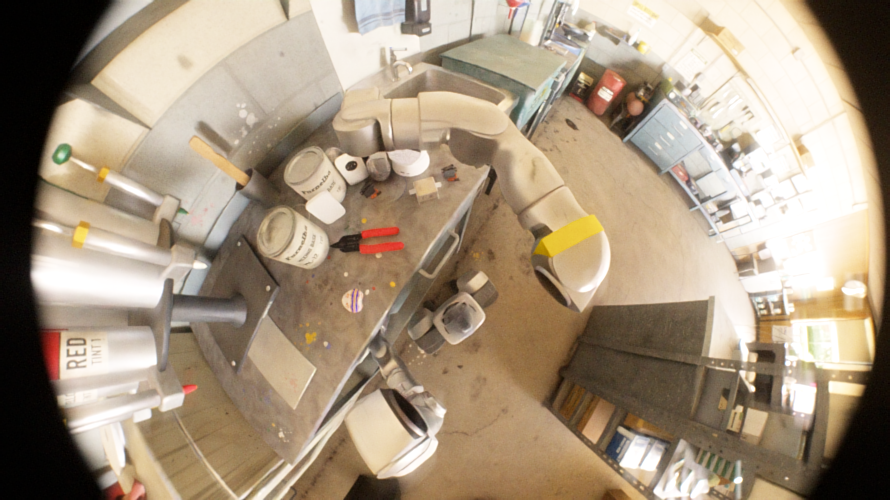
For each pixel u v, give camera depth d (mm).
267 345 299
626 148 1947
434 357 1118
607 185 1658
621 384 669
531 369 1135
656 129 1482
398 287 374
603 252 147
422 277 1015
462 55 612
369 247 378
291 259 287
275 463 206
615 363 791
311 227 321
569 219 156
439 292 1234
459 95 162
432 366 1100
